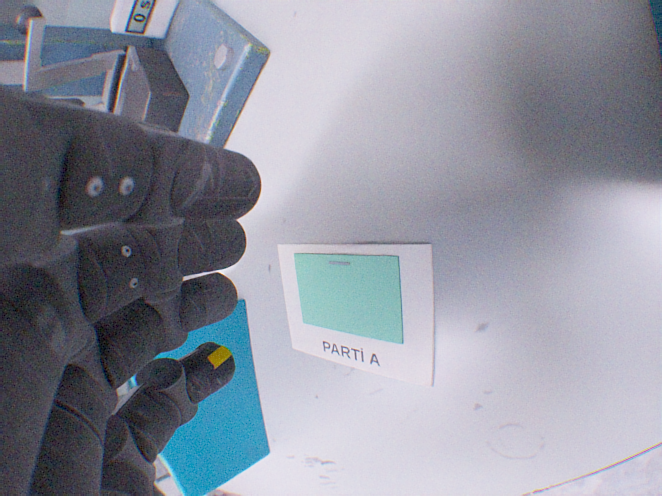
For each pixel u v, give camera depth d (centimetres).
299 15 13.7
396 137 11.6
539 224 8.6
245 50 14.3
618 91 5.9
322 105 13.8
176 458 16.0
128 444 6.0
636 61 5.1
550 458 8.4
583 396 7.7
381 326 13.1
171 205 5.4
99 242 5.5
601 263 7.3
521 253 9.2
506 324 9.8
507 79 8.4
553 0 6.4
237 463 20.4
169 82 18.4
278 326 18.6
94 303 5.0
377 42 11.3
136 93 18.8
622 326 6.8
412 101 10.9
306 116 14.5
